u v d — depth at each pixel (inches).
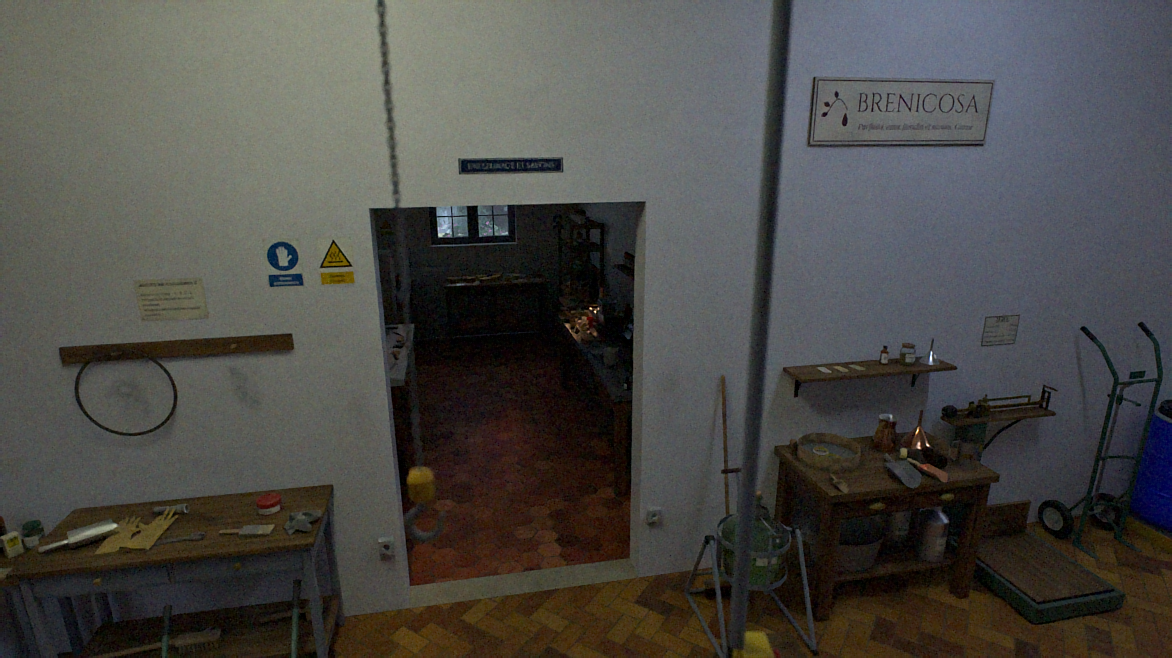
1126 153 149.49
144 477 126.12
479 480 202.56
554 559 162.52
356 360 127.94
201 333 120.91
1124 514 164.89
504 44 117.45
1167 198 155.25
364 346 127.50
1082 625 137.06
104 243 113.62
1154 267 160.19
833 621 139.67
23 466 121.15
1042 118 142.74
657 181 129.84
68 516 121.59
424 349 340.53
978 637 134.32
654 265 134.55
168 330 119.63
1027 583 143.39
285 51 111.00
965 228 146.55
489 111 120.09
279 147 114.91
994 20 134.31
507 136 121.93
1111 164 149.51
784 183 135.16
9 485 121.59
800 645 132.98
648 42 122.20
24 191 109.07
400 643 134.85
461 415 253.44
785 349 146.02
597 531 174.52
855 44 130.00
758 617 141.25
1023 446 167.72
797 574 155.53
